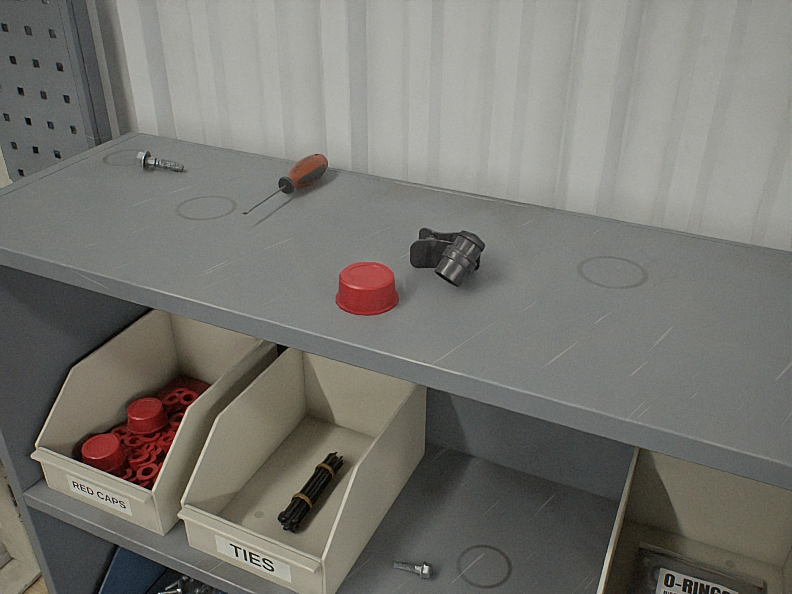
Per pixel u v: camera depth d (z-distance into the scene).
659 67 0.665
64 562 0.974
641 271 0.636
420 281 0.621
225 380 0.869
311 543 0.815
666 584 0.738
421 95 0.767
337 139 0.818
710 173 0.689
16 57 0.918
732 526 0.789
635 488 0.819
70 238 0.687
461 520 0.847
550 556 0.805
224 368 1.020
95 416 0.930
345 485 0.887
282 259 0.653
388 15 0.749
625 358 0.530
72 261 0.650
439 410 0.925
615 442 0.835
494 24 0.705
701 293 0.606
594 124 0.693
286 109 0.848
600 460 0.856
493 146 0.760
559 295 0.603
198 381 1.046
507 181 0.771
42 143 0.971
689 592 0.728
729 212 0.698
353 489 0.745
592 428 0.490
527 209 0.741
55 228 0.704
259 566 0.772
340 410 0.961
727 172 0.683
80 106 0.911
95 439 0.890
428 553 0.809
